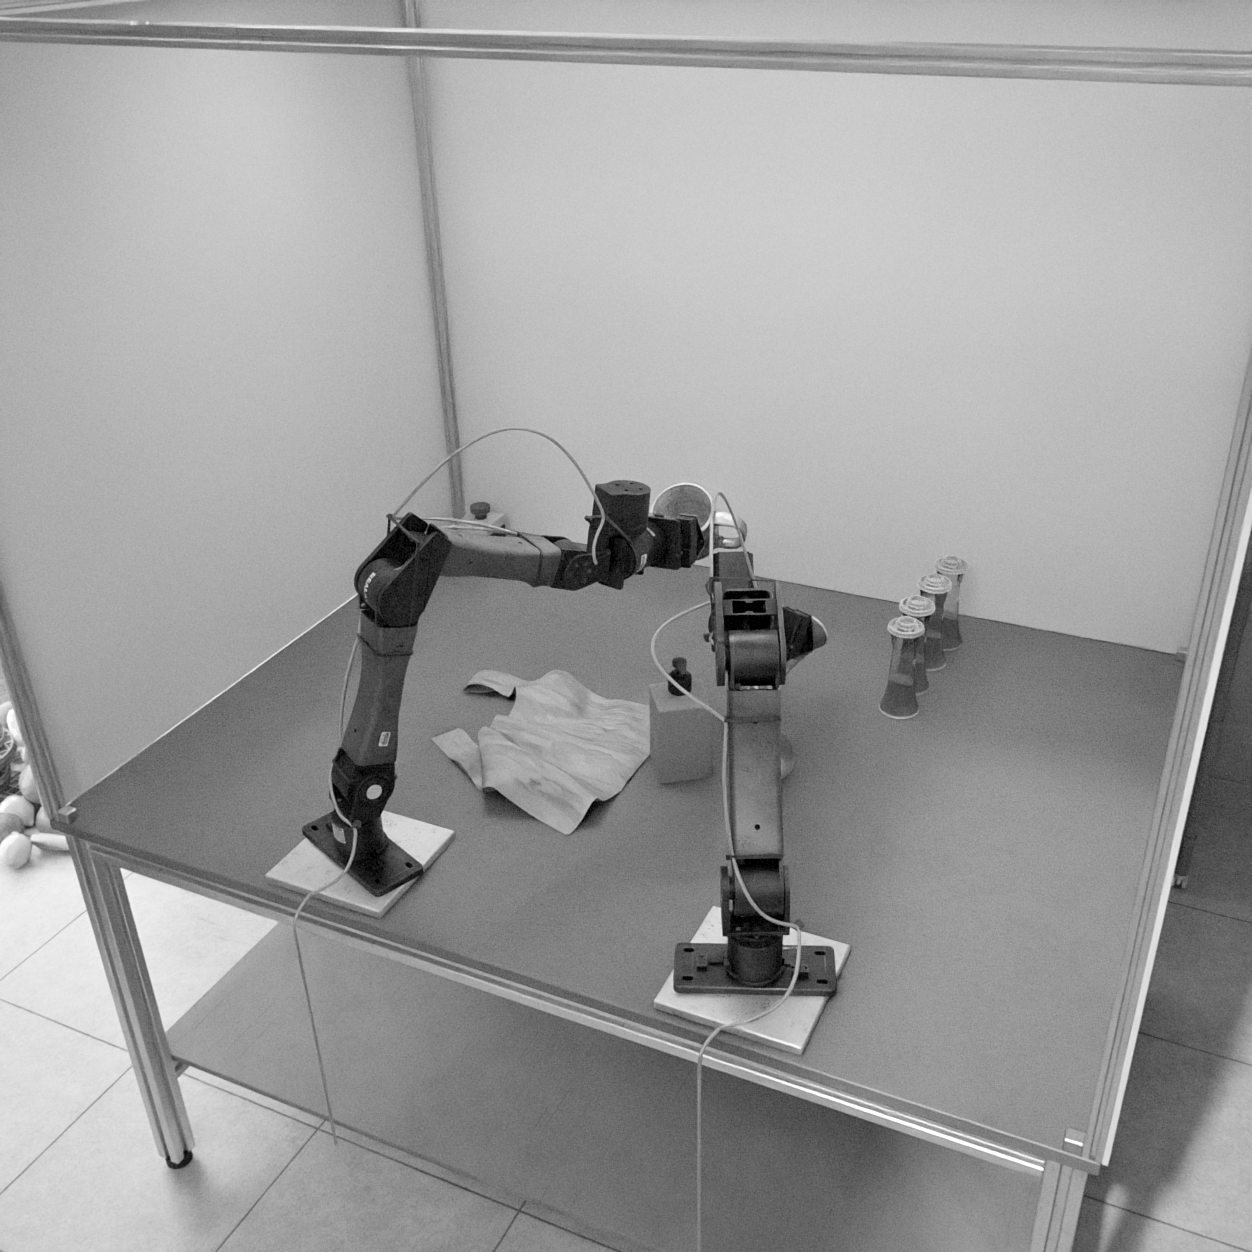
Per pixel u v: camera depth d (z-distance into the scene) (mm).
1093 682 2152
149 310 1873
